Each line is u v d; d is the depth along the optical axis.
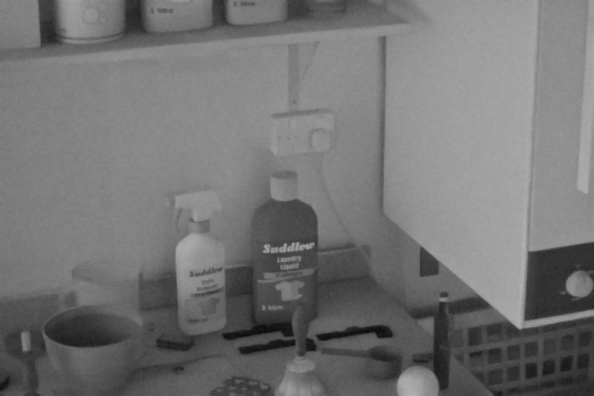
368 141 2.714
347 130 2.691
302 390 2.302
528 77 2.148
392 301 2.671
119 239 2.600
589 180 2.192
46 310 2.566
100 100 2.502
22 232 2.530
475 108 2.327
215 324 2.543
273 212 2.504
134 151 2.555
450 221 2.470
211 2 2.347
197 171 2.611
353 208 2.750
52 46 2.257
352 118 2.687
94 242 2.585
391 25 2.384
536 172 2.194
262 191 2.670
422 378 2.262
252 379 2.356
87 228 2.572
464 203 2.409
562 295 2.288
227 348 2.490
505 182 2.261
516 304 2.277
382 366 2.369
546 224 2.232
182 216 2.630
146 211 2.601
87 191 2.549
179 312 2.539
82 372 2.270
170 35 2.318
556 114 2.172
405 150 2.612
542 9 2.105
